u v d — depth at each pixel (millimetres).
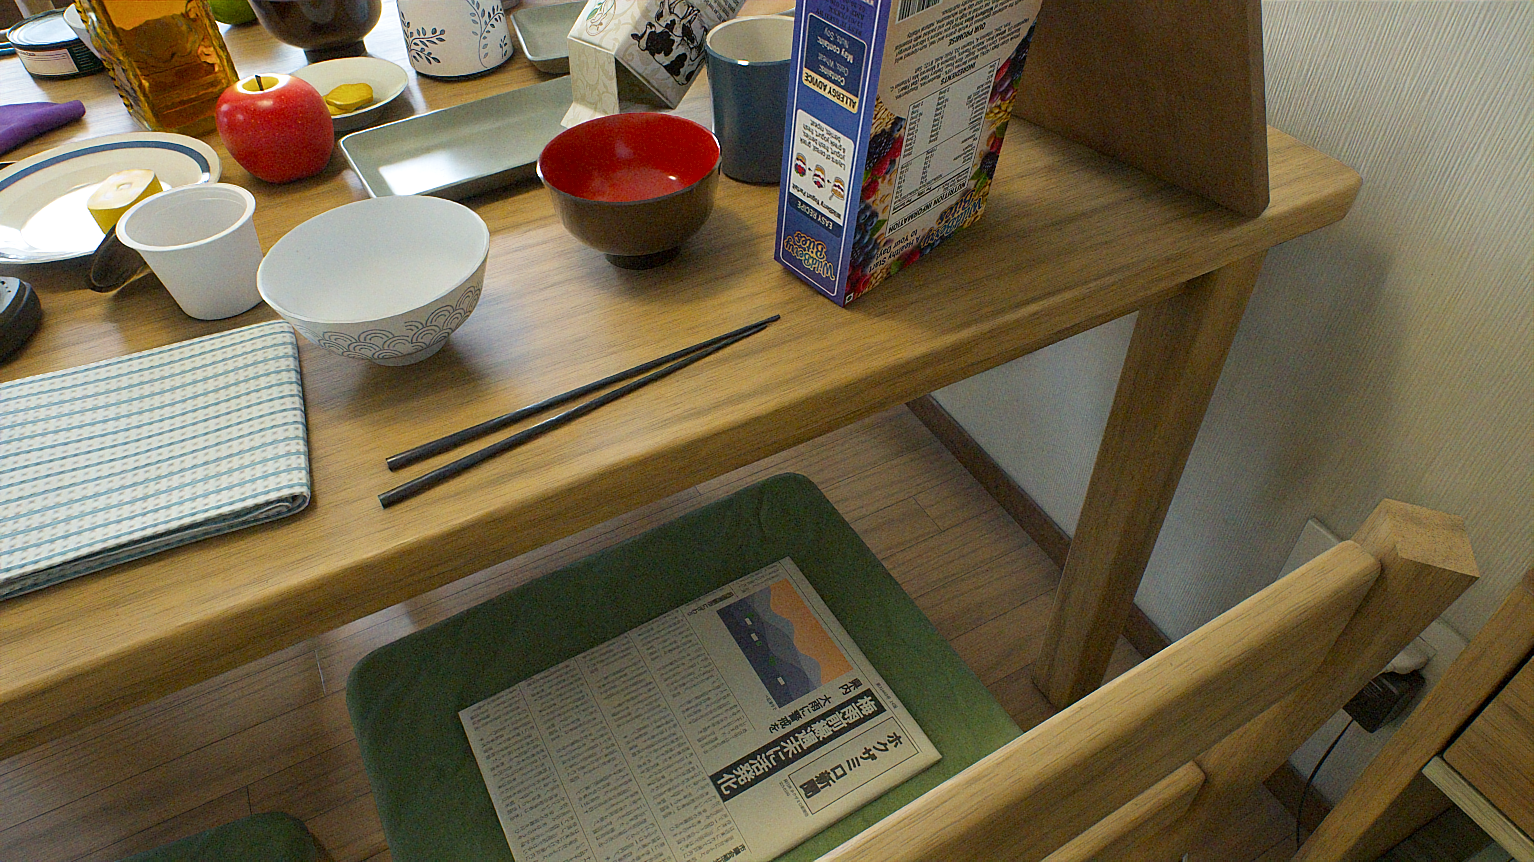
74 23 811
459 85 832
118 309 613
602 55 681
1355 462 852
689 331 585
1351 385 829
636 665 717
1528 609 396
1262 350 900
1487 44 648
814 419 559
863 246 571
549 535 586
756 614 747
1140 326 816
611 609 763
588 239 594
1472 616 803
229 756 1152
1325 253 808
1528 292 678
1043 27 632
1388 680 853
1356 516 871
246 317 604
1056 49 644
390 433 527
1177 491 1070
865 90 493
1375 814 509
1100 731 291
